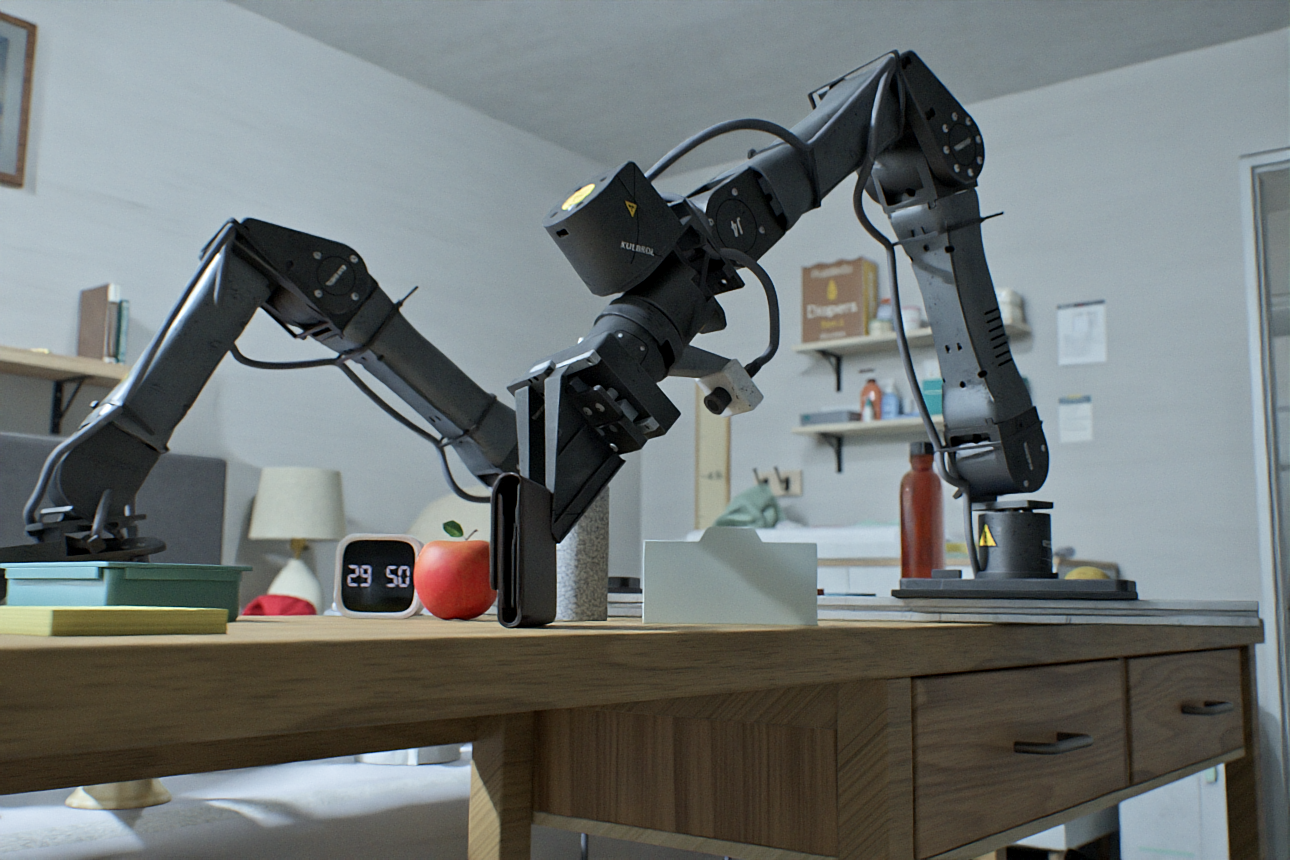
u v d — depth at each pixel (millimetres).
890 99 987
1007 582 1043
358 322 1100
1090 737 1110
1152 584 3748
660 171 848
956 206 1026
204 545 3311
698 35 3795
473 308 4312
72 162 3211
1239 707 1663
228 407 3520
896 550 3705
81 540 956
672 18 3686
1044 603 993
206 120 3533
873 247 4463
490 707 553
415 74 4105
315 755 968
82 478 962
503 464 1174
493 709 555
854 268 4355
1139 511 3795
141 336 3327
